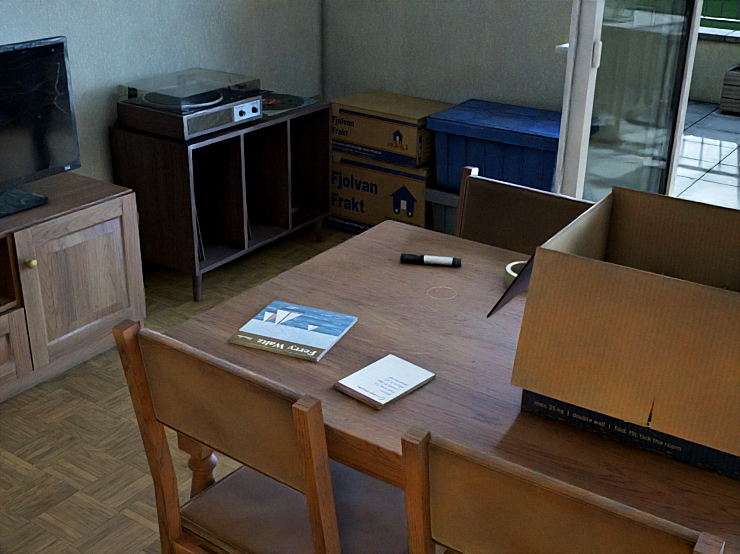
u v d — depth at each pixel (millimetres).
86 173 3558
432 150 4044
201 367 1446
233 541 1680
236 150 3598
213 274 3882
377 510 1757
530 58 3965
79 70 3417
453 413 1537
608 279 1374
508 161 3727
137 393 1567
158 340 1499
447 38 4161
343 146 4185
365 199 4215
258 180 3972
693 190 5014
